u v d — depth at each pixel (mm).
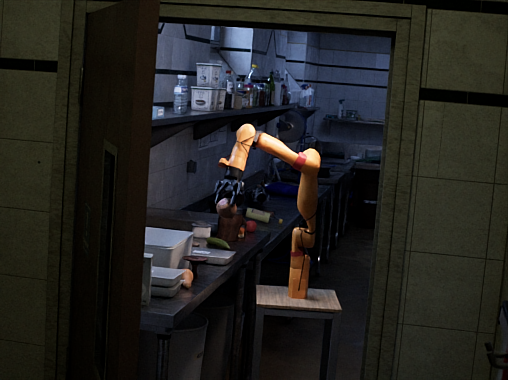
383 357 2447
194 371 4490
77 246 2530
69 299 2617
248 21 2433
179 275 3617
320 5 2382
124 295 1784
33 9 2552
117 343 1815
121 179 1830
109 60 2062
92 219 2239
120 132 1865
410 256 2415
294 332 6987
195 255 4245
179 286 3643
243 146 3941
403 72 2365
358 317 7573
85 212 2374
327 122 12694
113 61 2001
